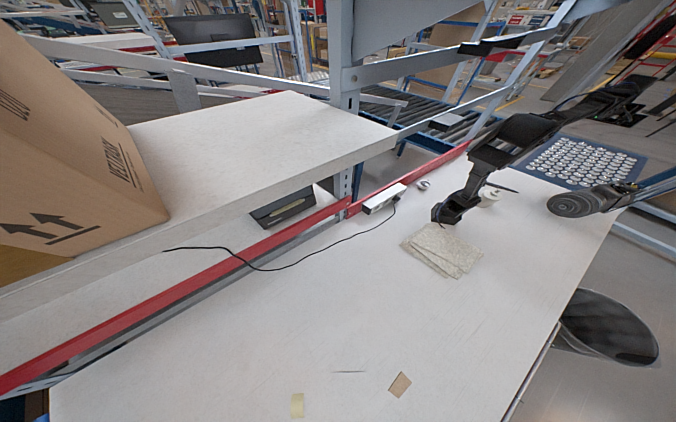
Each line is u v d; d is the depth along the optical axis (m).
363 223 0.836
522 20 3.249
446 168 1.092
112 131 0.239
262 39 1.405
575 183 1.011
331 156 0.264
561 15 0.639
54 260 0.155
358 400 0.473
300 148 0.278
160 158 0.263
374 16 0.246
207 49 1.277
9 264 0.139
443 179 1.028
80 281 0.173
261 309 0.611
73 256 0.165
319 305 0.617
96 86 0.802
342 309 0.609
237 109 0.373
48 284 0.158
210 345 0.549
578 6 0.619
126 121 0.593
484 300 0.624
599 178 1.042
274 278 0.677
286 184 0.241
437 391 0.483
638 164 1.123
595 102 0.495
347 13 0.256
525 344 0.546
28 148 0.103
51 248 0.147
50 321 0.431
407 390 0.484
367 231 0.801
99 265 0.172
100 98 0.703
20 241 0.133
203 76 0.568
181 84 0.535
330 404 0.469
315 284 0.662
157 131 0.315
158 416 0.457
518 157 0.397
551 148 1.231
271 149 0.276
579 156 1.176
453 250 0.713
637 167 1.104
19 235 0.130
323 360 0.525
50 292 0.164
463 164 1.116
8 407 0.752
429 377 0.500
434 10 0.203
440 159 1.007
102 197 0.140
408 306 0.614
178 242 0.207
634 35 2.300
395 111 1.213
